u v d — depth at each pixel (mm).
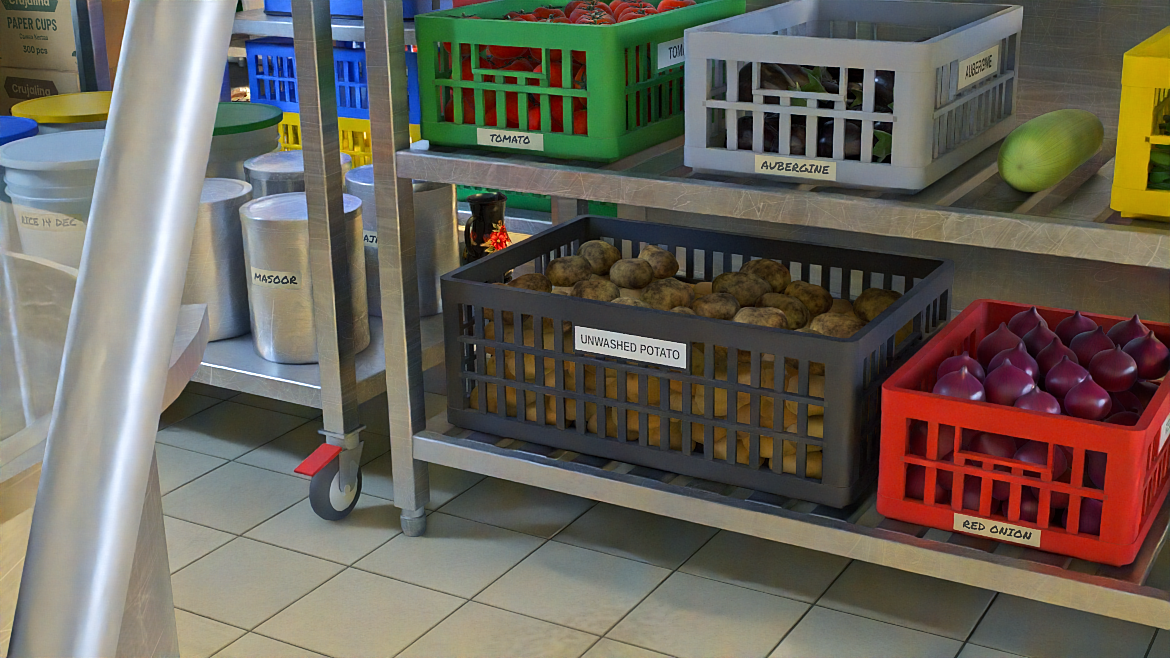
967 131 1815
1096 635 1864
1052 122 1697
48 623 333
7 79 3611
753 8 2522
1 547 387
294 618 1942
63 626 333
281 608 1968
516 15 2056
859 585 1998
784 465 1886
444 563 2080
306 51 2012
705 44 1754
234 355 2313
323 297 2121
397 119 1968
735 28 1871
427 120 1987
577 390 1992
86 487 334
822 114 1707
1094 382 1754
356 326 2294
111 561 338
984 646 1848
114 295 335
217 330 2373
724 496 1891
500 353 2040
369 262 2455
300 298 2232
